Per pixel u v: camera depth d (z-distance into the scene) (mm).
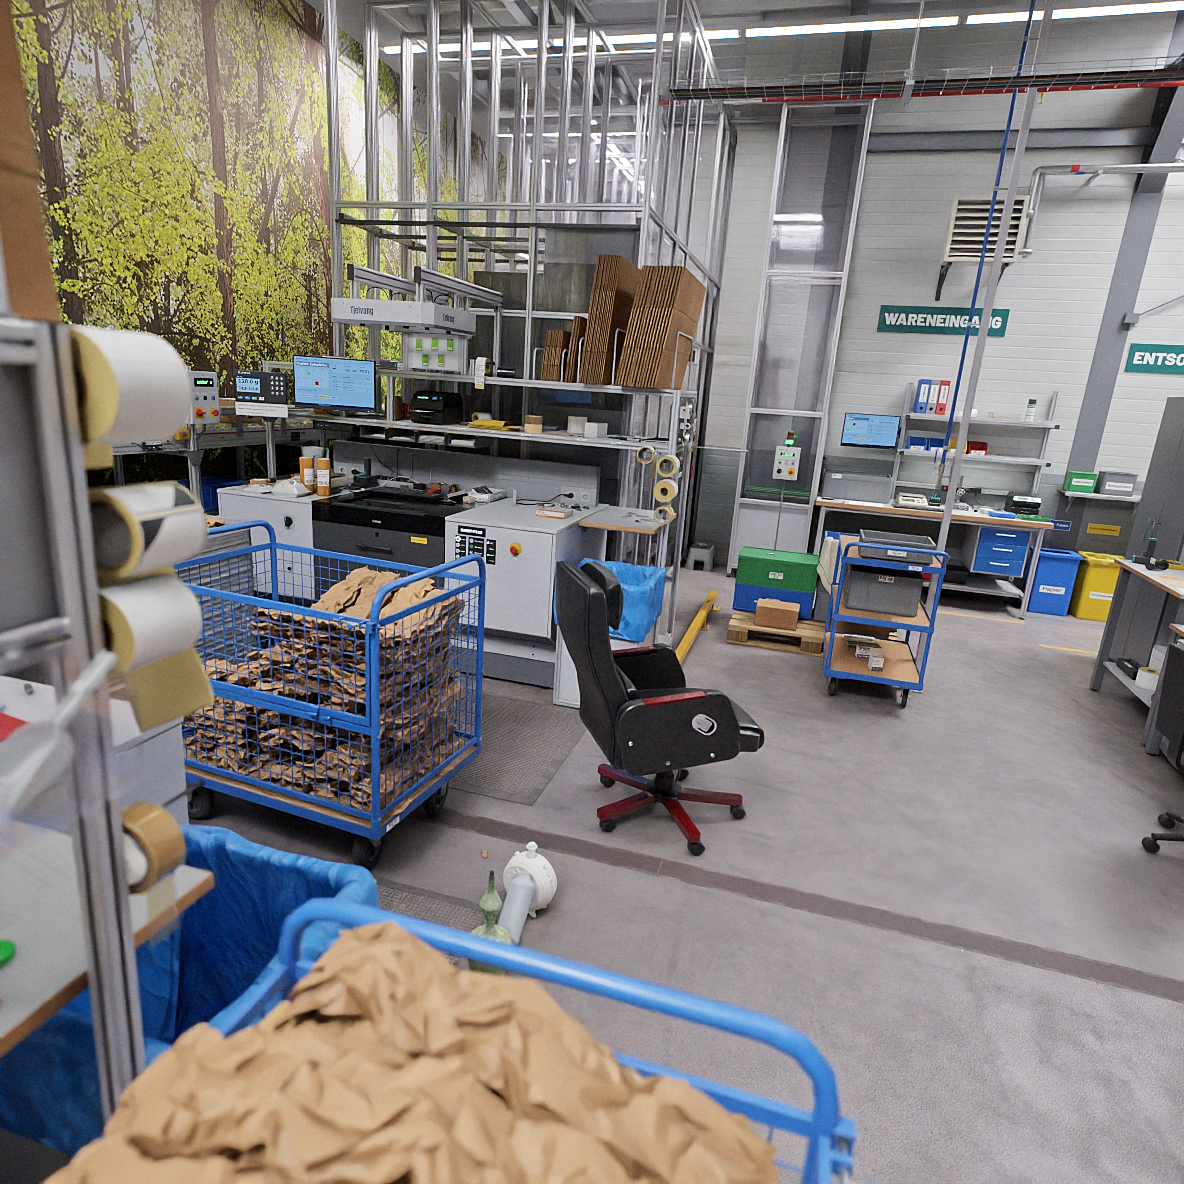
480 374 4566
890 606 4662
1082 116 6501
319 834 3028
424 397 4789
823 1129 846
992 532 6786
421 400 4785
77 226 4466
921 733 4349
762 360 7648
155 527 912
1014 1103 2075
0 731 1580
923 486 7457
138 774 1628
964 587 7107
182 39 4979
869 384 7431
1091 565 6933
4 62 836
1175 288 6598
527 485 5101
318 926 1449
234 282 5657
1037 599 7129
